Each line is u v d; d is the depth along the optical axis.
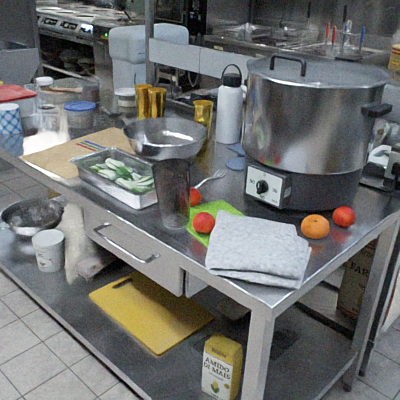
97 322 1.827
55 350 1.982
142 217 1.242
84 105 1.874
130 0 5.256
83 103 1.894
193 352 1.706
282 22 4.291
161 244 1.140
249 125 1.258
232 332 1.804
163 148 1.460
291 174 1.218
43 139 1.725
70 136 1.763
